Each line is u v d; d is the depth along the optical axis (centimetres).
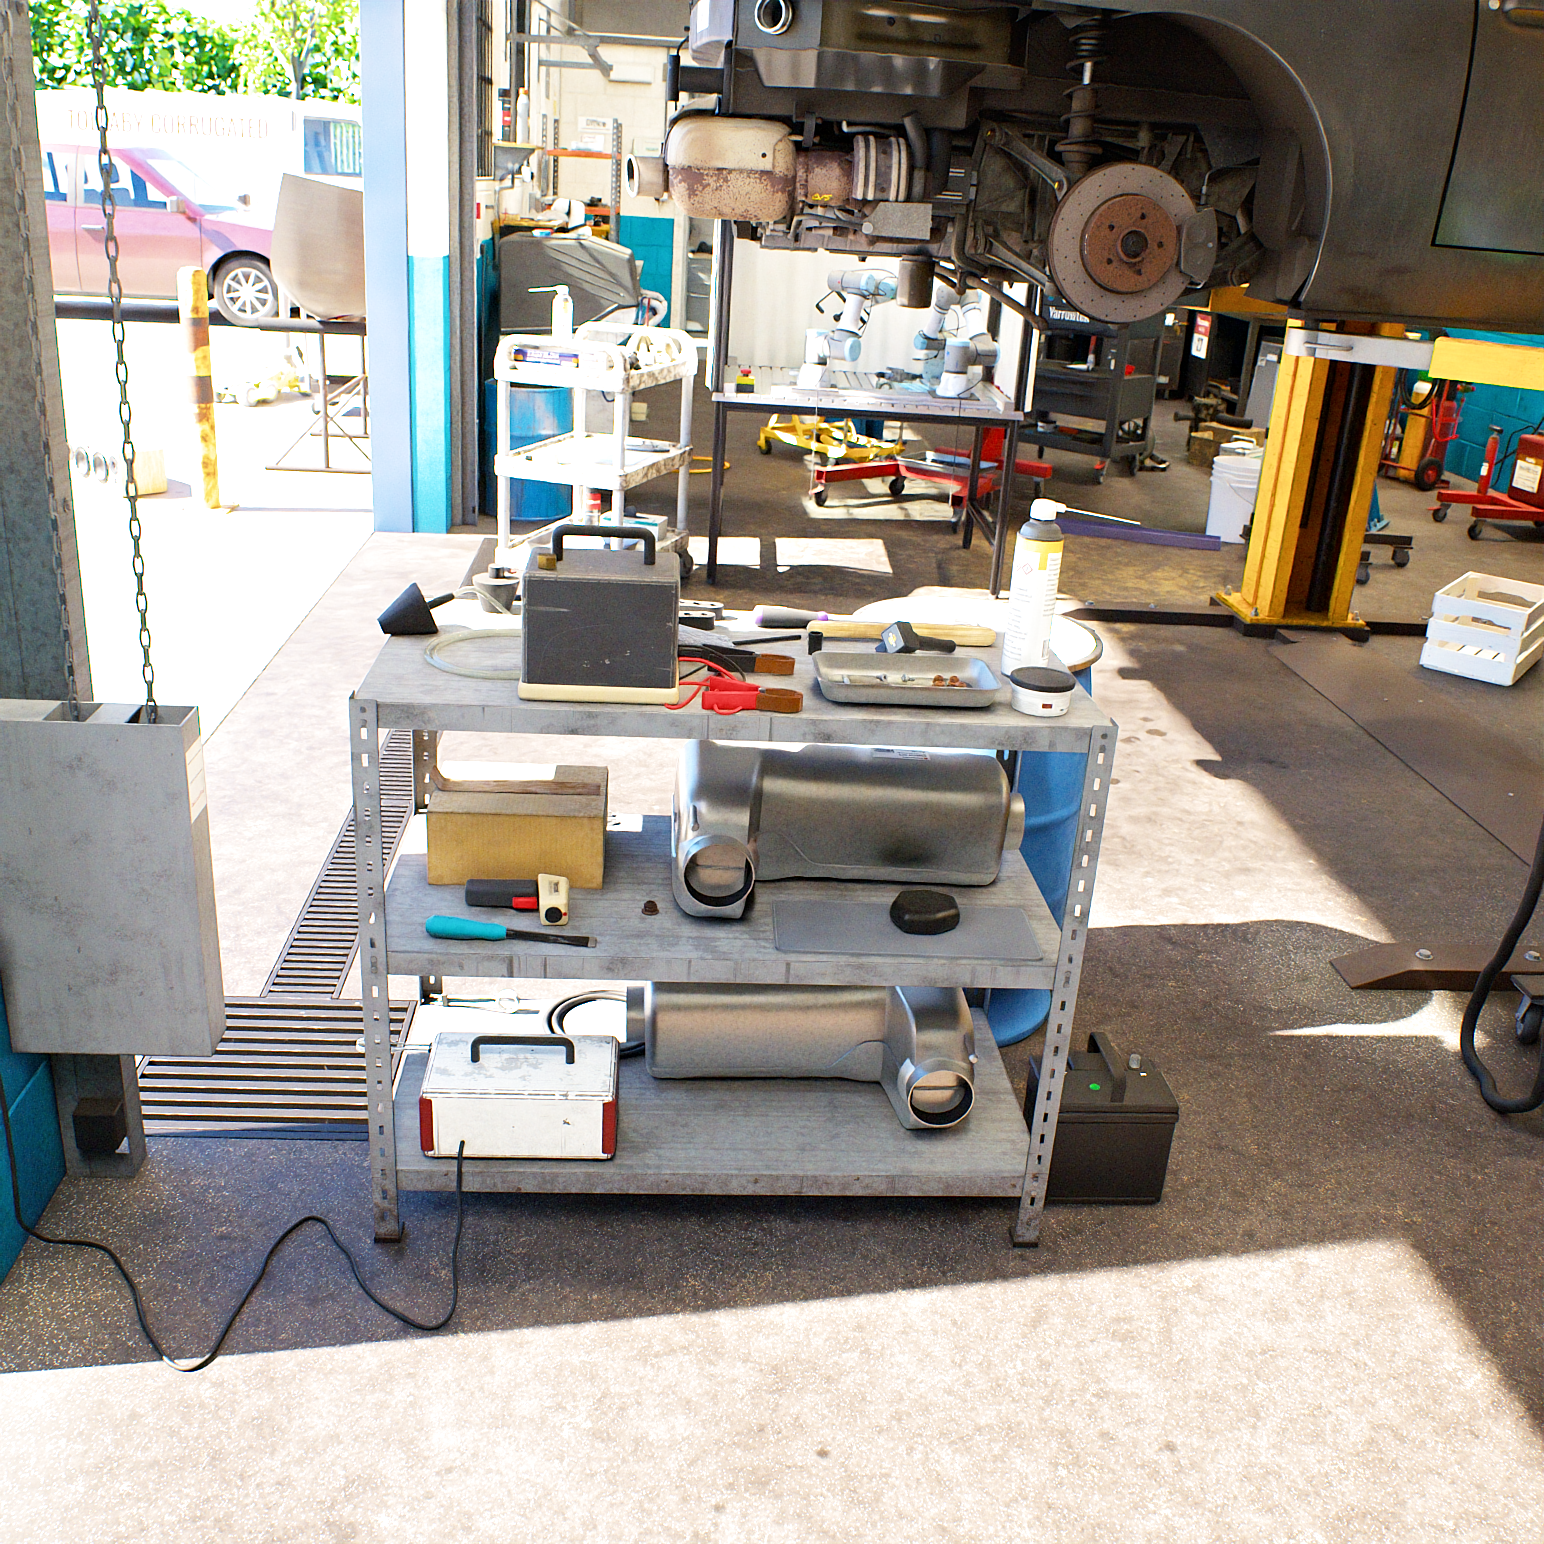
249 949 299.6
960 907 226.7
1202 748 445.0
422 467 623.0
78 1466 179.5
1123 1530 181.1
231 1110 249.3
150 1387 192.2
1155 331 829.2
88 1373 193.5
